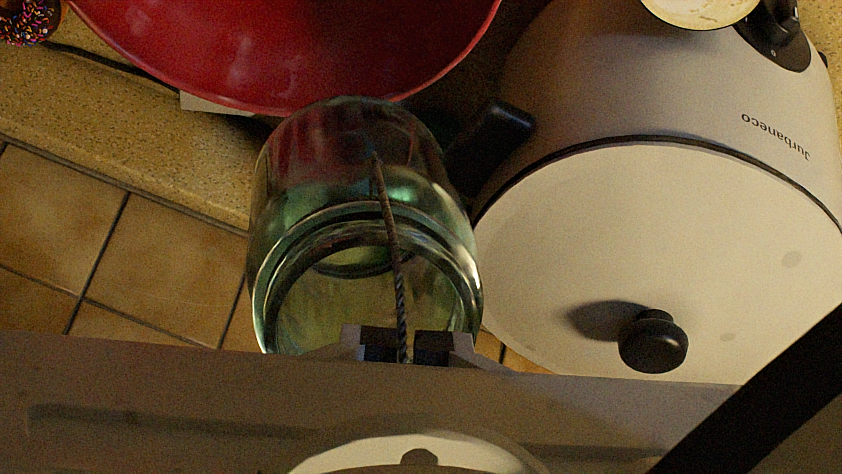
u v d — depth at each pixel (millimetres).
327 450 175
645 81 629
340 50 701
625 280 648
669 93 620
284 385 220
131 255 833
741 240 619
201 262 855
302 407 211
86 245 823
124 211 852
